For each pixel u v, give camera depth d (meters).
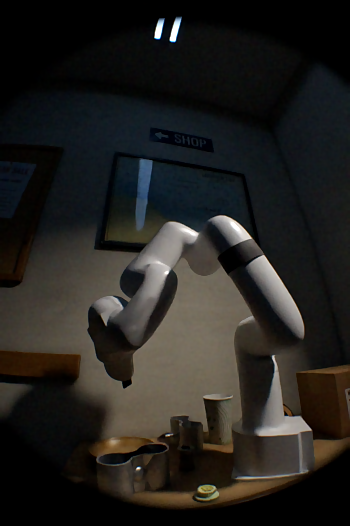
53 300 0.619
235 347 0.431
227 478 0.310
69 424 0.500
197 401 0.605
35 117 0.908
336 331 0.832
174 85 1.201
